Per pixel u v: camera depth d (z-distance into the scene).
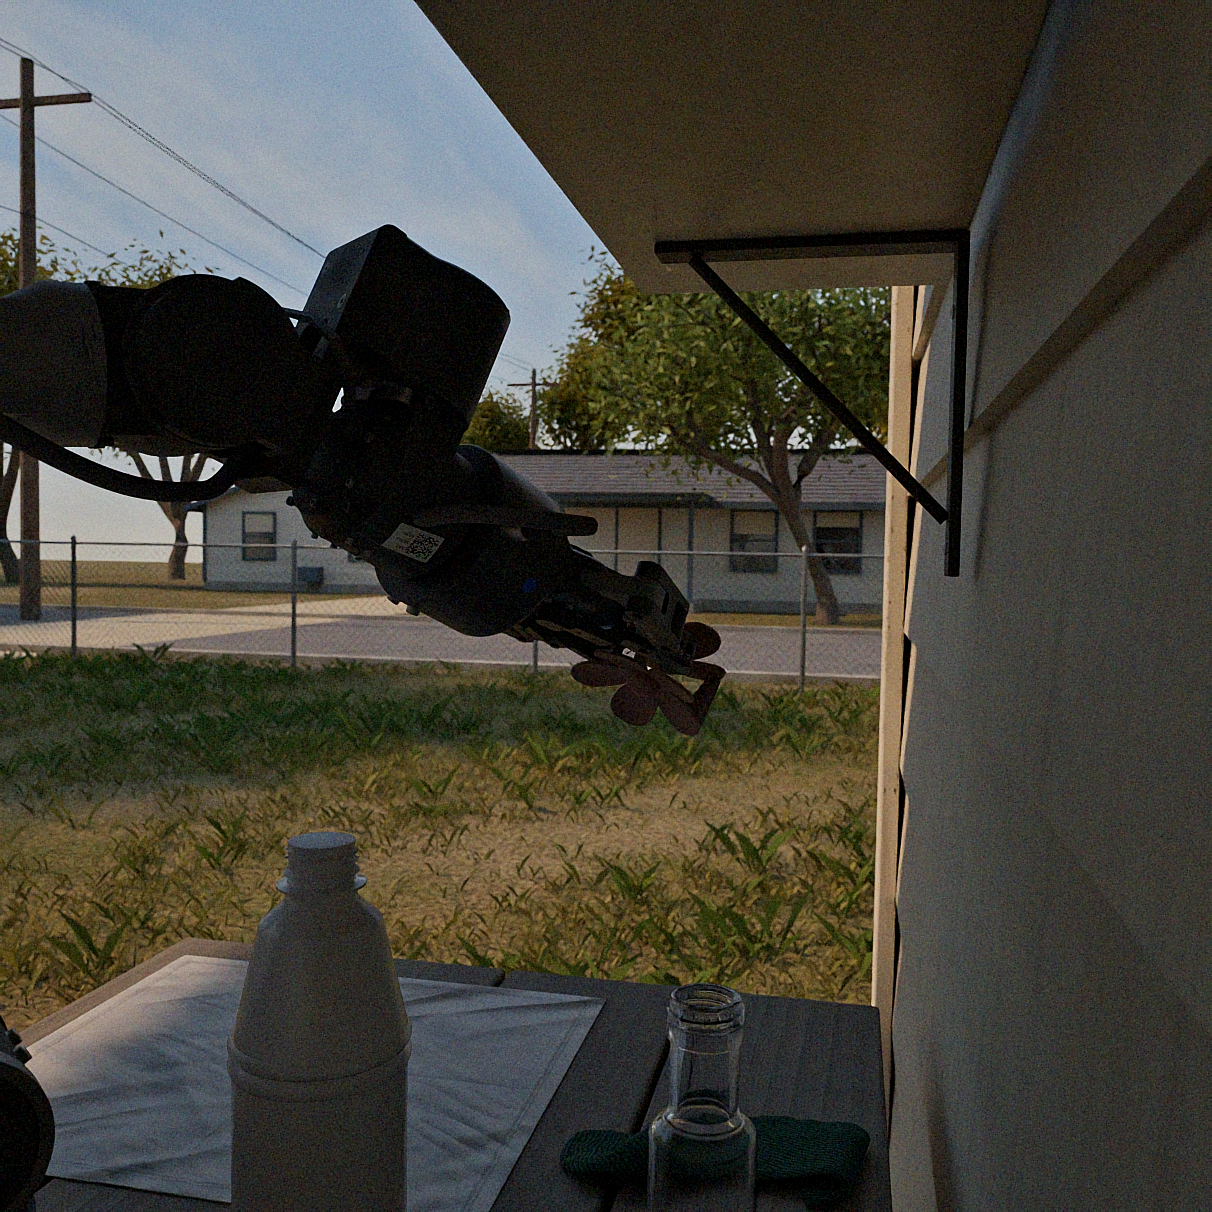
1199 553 0.214
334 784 5.458
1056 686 0.341
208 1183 0.535
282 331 0.387
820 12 0.350
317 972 0.392
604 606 0.529
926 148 0.463
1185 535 0.224
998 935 0.466
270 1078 0.386
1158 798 0.225
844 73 0.393
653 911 3.358
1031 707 0.380
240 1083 0.393
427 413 0.435
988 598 0.524
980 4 0.343
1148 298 0.273
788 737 6.757
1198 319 0.229
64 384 0.353
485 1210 0.517
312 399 0.395
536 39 0.371
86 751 6.221
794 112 0.428
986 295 0.569
